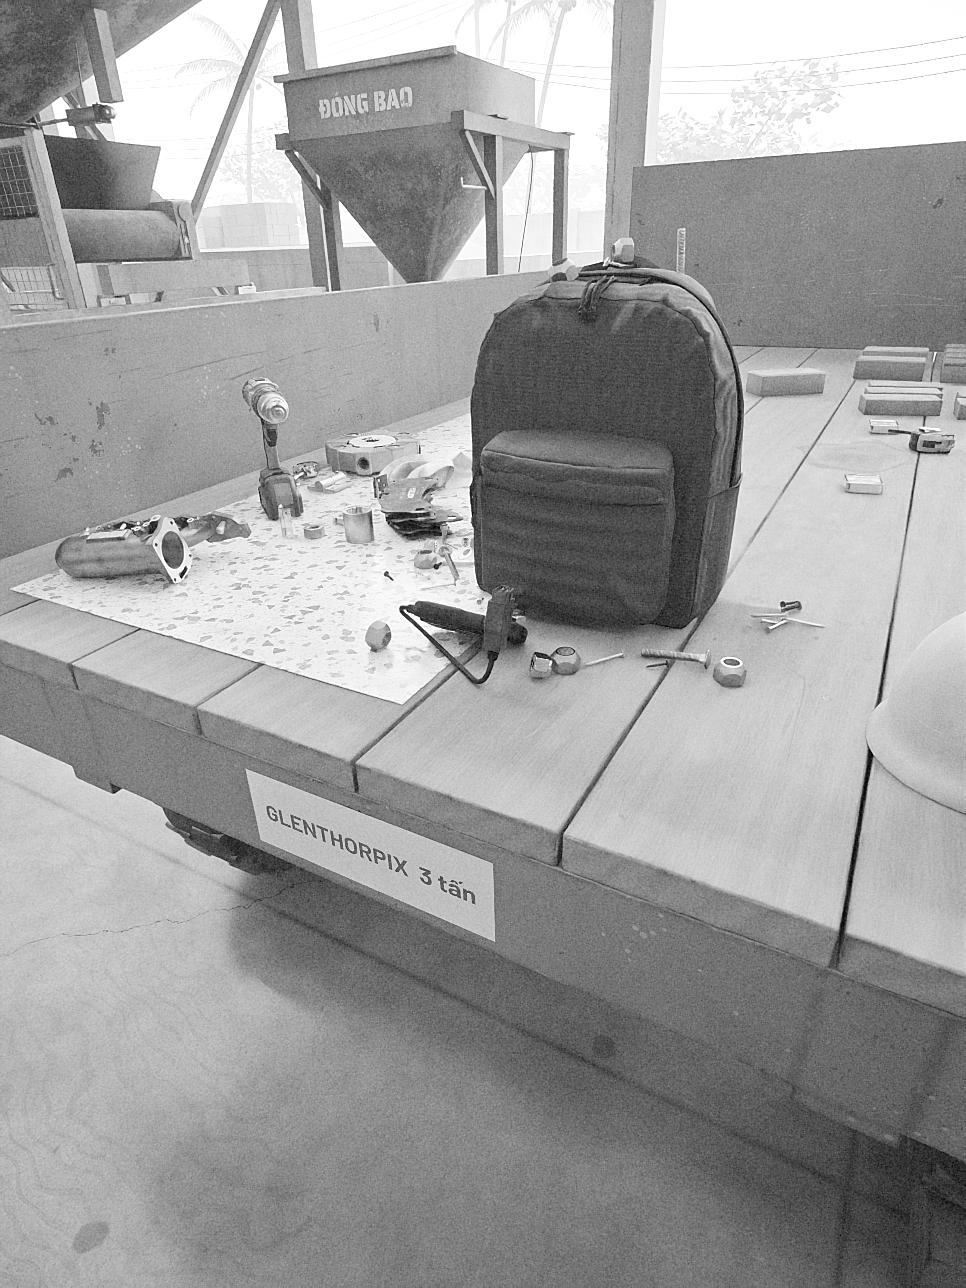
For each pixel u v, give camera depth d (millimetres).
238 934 1605
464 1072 1322
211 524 1178
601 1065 1326
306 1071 1333
